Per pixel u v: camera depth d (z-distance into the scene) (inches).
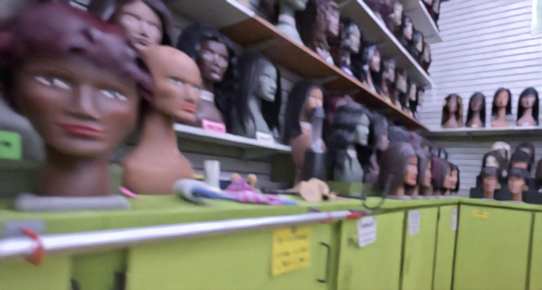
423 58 123.51
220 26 50.34
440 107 140.66
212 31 43.56
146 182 29.32
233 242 24.63
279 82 56.29
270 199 29.57
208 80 46.20
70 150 15.73
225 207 24.32
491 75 129.37
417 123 115.35
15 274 14.23
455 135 135.20
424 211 68.41
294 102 63.88
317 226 34.24
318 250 34.75
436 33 127.18
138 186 28.99
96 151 16.55
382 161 59.91
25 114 15.90
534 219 88.28
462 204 99.05
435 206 78.76
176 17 46.89
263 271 27.69
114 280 18.27
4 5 19.49
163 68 29.29
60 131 15.55
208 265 22.84
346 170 59.97
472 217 96.66
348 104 60.64
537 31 120.68
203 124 43.68
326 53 64.45
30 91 15.10
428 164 66.96
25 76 15.19
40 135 15.77
